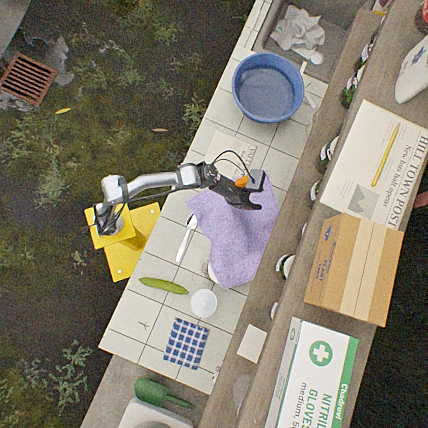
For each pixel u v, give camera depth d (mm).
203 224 1320
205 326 1261
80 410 1942
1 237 2062
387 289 544
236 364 866
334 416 528
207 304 1207
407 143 680
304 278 616
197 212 1307
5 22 2292
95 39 2336
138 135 2247
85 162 2184
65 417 1930
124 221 1394
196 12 2440
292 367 535
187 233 1301
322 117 1006
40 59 2276
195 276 1288
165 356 1224
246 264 1226
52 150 2179
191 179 999
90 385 1967
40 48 2289
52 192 2134
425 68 616
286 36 1679
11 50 2268
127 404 1330
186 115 2292
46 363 1967
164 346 1236
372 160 667
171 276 1280
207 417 840
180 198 1335
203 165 1045
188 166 1007
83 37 2330
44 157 2166
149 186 958
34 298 2019
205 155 1370
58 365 1970
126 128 2247
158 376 1357
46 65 2273
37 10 2331
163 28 2393
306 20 1721
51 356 1975
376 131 679
